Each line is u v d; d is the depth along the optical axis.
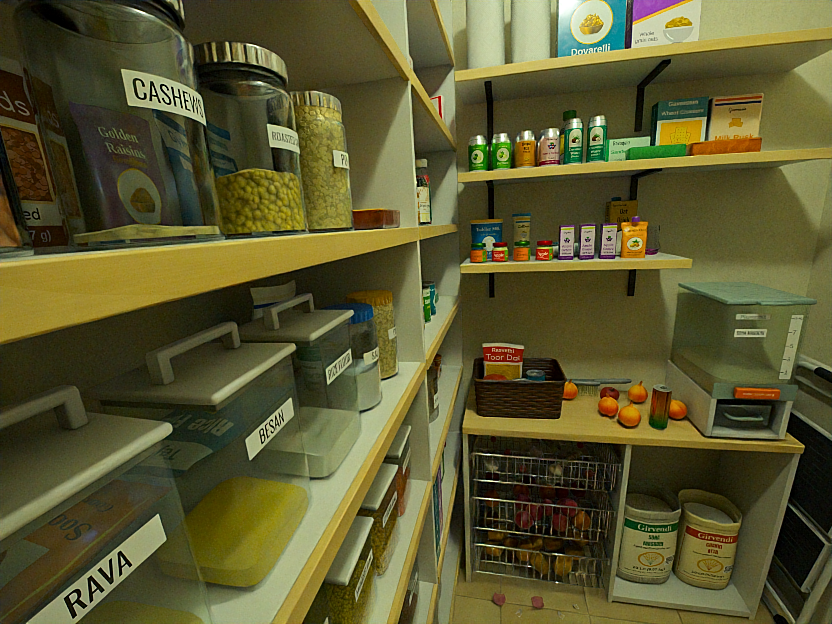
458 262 1.510
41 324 0.132
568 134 1.140
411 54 1.233
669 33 1.049
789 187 1.217
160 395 0.264
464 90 1.216
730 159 1.008
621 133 1.286
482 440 1.724
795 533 1.204
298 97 0.441
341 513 0.397
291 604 0.299
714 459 1.513
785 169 1.206
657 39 1.058
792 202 1.226
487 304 1.551
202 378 0.288
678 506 1.381
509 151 1.191
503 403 1.348
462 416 1.690
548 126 1.330
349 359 0.497
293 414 0.366
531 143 1.163
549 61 1.042
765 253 1.283
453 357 1.624
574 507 1.324
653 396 1.221
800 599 1.268
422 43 1.160
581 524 1.374
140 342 0.557
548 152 1.156
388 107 0.701
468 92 1.237
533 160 1.181
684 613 1.334
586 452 1.628
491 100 1.296
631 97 1.251
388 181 0.737
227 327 0.347
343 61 0.603
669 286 1.381
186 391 0.265
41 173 0.361
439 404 1.289
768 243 1.273
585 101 1.284
